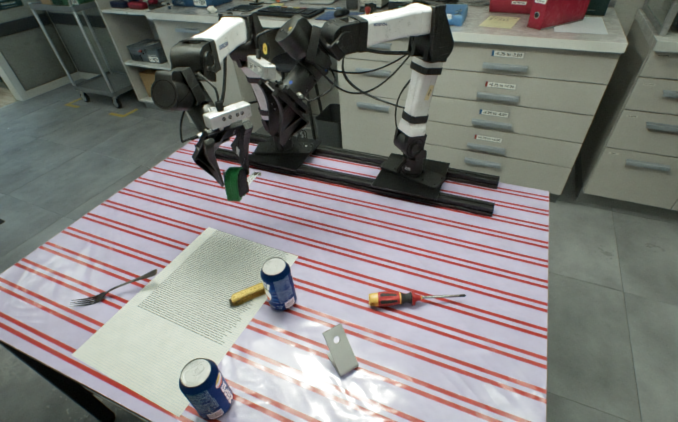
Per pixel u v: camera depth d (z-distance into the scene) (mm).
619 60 1970
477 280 847
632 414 1255
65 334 789
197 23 2292
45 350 762
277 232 1003
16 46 3541
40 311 838
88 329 796
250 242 978
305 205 1087
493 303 797
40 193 2437
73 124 3225
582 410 1272
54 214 2255
